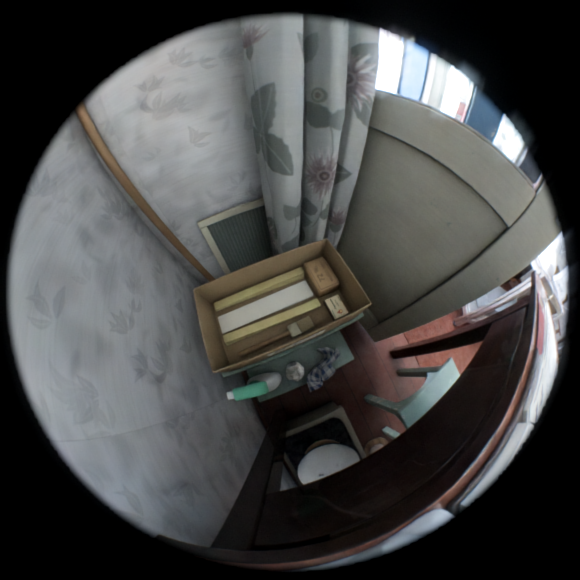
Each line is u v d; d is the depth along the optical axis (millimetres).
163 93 103
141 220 312
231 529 51
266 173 263
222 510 113
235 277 350
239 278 360
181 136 207
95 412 73
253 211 466
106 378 116
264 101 134
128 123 114
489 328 227
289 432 497
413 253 341
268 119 159
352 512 61
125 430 99
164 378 235
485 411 73
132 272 248
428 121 118
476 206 147
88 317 120
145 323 247
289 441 478
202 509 89
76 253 110
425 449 100
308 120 176
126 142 145
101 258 166
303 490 125
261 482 160
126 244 241
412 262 357
